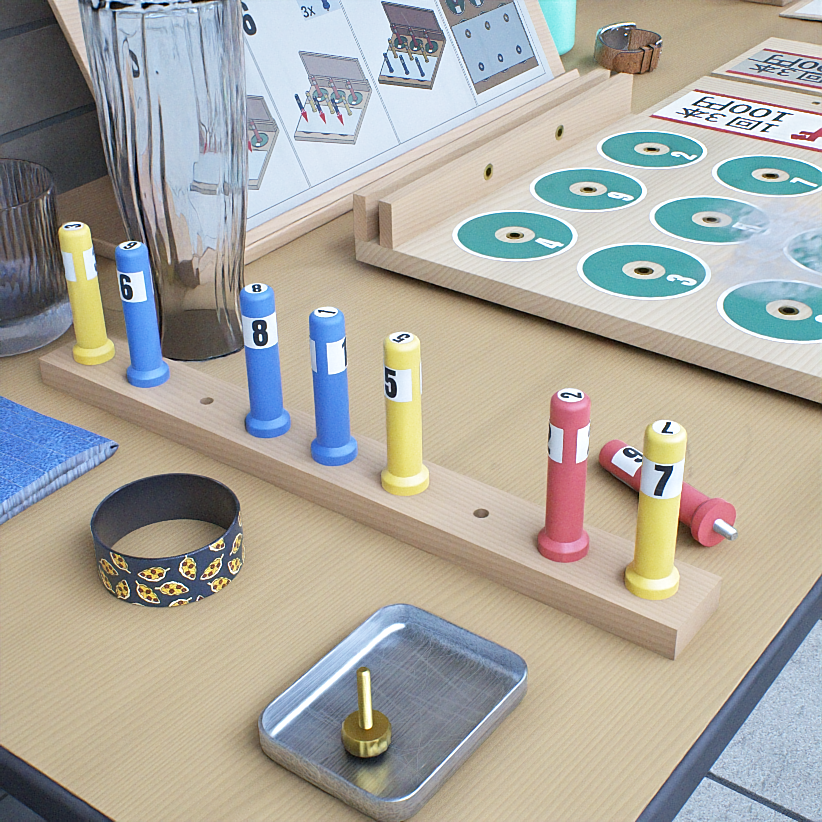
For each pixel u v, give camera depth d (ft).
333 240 2.877
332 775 1.514
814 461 2.116
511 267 2.585
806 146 3.217
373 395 2.317
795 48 3.902
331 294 2.655
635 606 1.742
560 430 1.726
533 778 1.562
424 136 3.248
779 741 4.707
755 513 2.000
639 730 1.625
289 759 1.556
